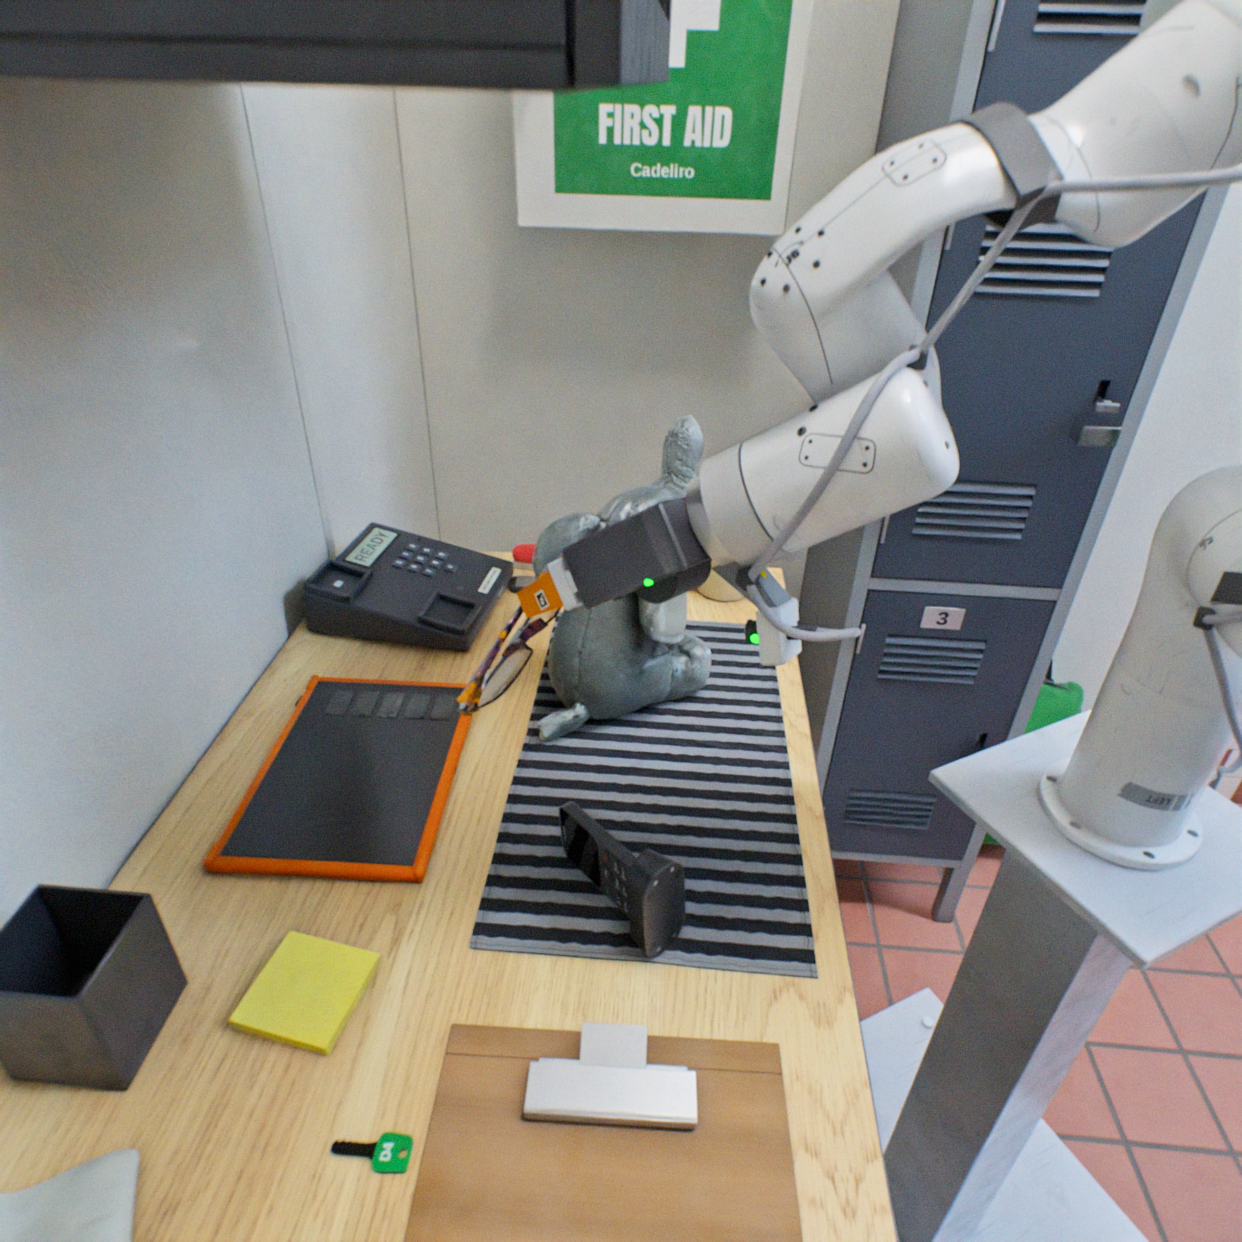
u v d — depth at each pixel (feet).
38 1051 1.734
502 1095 1.799
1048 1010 2.567
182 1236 1.579
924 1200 3.415
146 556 2.347
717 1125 1.757
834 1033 1.942
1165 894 2.152
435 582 3.375
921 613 3.922
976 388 3.341
